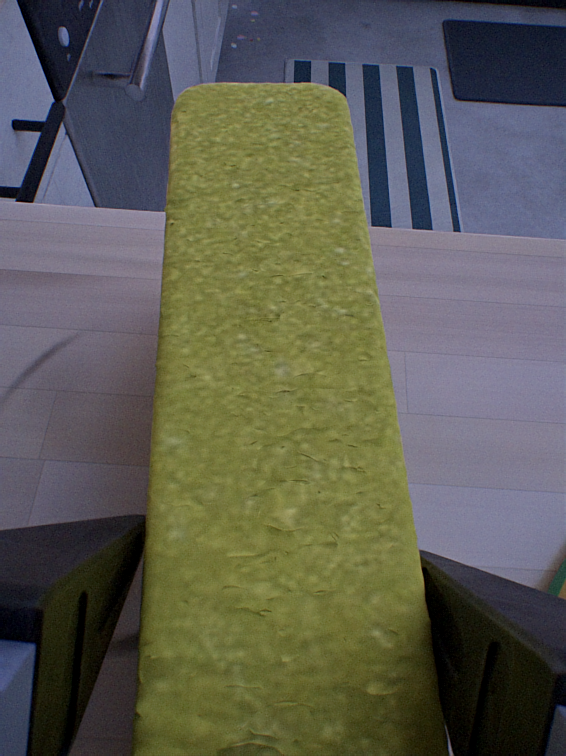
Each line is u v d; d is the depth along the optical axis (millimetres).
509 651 70
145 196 887
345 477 106
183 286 125
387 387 116
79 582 69
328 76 1741
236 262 129
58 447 212
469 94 1723
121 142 747
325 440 109
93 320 239
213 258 129
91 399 222
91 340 234
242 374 115
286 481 105
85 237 260
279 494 104
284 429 110
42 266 251
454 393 229
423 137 1628
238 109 153
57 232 260
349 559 99
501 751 69
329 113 154
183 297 124
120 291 246
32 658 57
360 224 136
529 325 247
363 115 1663
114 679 177
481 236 269
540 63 1810
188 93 155
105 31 659
